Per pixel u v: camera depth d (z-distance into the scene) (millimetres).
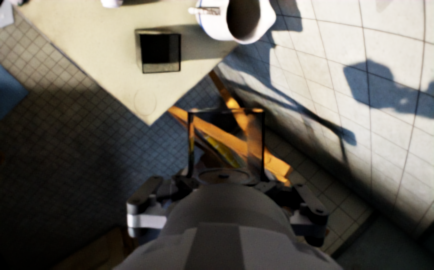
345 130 693
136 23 437
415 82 343
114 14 410
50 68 1012
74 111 1167
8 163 1096
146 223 142
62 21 371
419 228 707
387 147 557
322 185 1178
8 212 1209
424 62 301
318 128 868
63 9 363
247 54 893
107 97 1223
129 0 410
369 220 960
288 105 950
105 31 417
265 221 85
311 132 966
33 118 1073
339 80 530
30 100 1028
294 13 479
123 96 497
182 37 497
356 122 604
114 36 429
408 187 599
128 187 1585
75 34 393
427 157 441
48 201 1326
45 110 1088
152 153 1546
